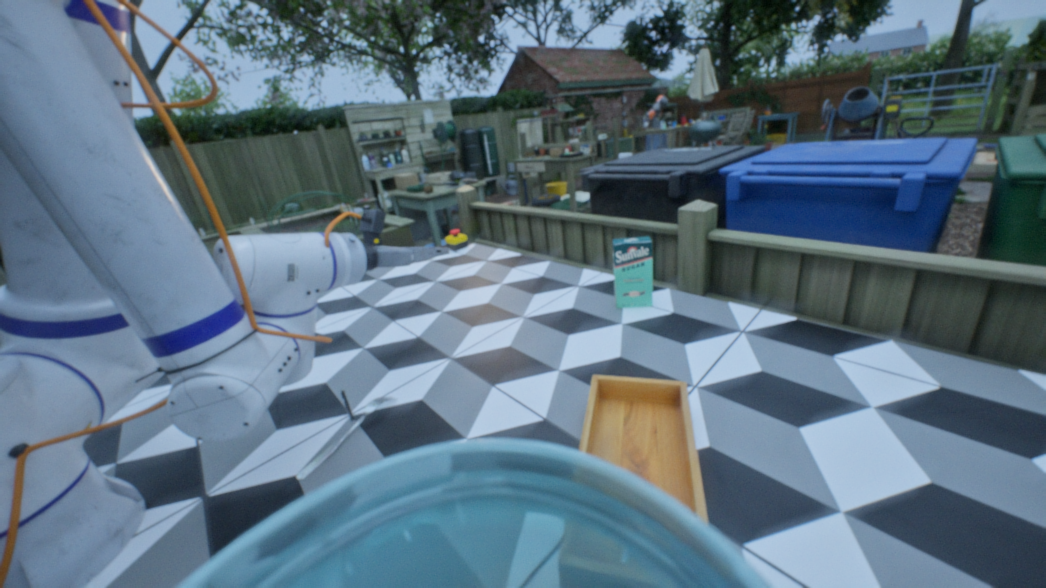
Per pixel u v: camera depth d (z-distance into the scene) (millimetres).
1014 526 408
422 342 936
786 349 738
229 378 449
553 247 1514
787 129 9547
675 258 1120
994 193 1117
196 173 426
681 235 1040
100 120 371
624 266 929
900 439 524
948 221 3293
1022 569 372
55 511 463
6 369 444
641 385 628
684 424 544
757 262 961
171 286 414
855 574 387
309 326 624
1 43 322
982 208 3515
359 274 662
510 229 1684
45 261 488
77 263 505
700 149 1780
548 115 5614
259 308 570
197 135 4852
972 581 369
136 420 781
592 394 612
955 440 512
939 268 692
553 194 5047
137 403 839
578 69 9829
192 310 429
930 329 751
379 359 888
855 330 829
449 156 6973
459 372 801
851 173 1052
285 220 3786
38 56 337
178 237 422
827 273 850
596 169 1698
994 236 935
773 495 474
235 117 5243
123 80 494
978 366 632
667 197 1499
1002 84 6782
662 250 1150
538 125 5558
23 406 449
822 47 10455
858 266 809
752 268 963
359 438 656
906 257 726
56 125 347
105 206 374
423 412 698
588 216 1311
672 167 1475
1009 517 417
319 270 598
